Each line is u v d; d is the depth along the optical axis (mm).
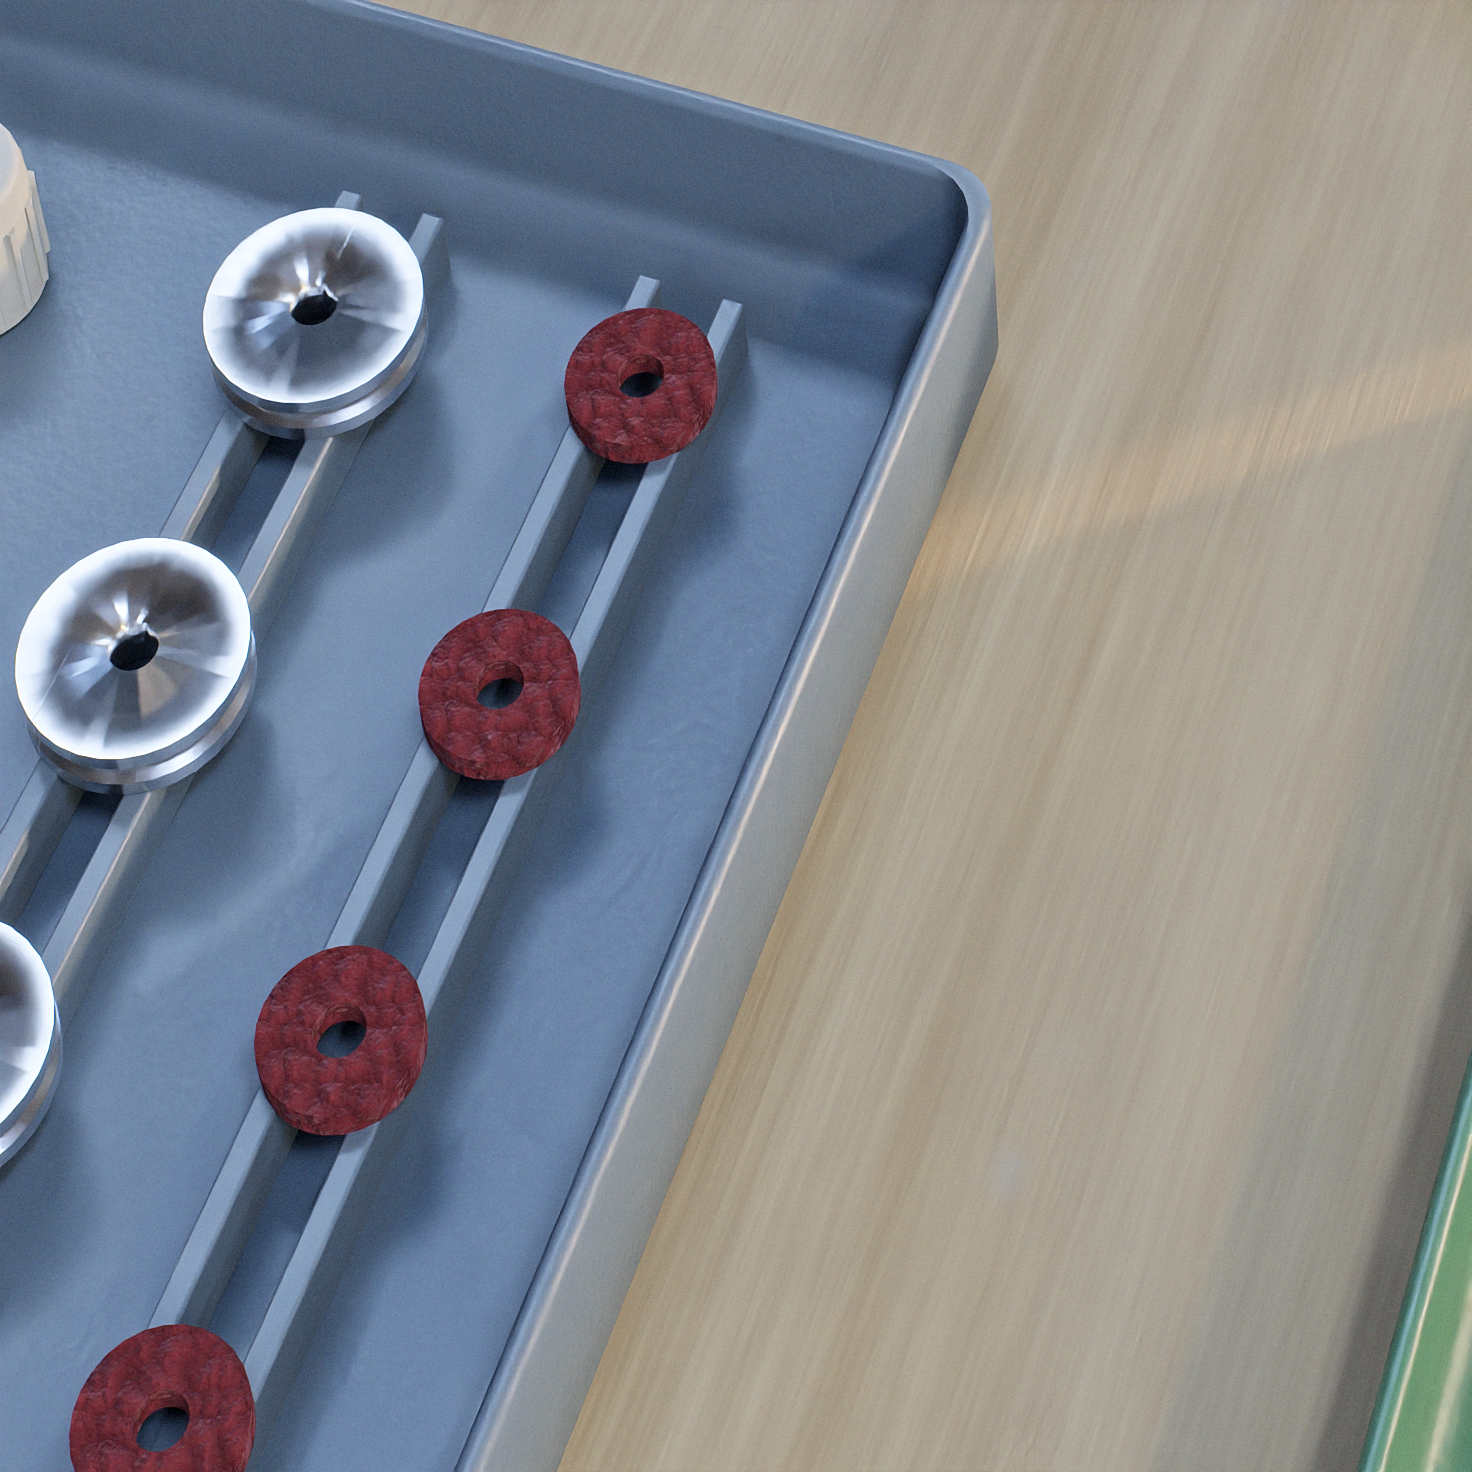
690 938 444
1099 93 549
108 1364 426
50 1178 450
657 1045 437
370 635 493
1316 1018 465
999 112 547
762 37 555
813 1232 449
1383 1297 444
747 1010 466
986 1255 448
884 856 478
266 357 501
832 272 523
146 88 544
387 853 466
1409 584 501
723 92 549
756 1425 436
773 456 509
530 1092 456
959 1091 460
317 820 477
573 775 481
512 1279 443
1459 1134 432
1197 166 541
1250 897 474
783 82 550
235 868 473
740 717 486
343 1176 441
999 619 498
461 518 503
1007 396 518
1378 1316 443
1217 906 474
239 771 481
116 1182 450
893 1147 455
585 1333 430
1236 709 490
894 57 553
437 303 523
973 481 510
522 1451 418
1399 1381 415
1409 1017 465
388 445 510
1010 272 530
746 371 517
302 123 539
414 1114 454
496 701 487
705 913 446
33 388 515
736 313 512
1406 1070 461
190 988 464
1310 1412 437
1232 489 509
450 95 528
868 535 478
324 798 479
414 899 471
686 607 495
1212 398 518
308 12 528
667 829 476
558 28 556
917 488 493
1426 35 555
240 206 533
